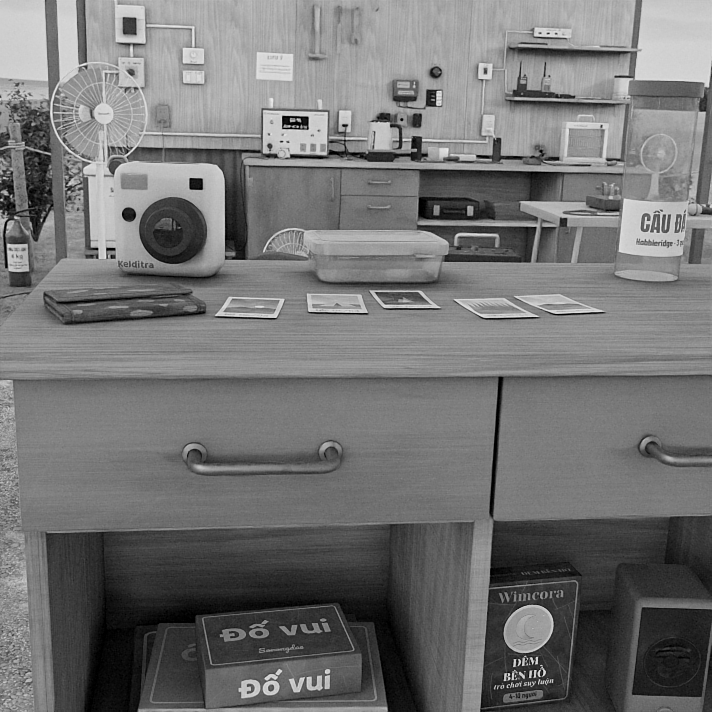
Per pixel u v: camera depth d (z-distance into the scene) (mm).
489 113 6413
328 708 1056
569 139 6310
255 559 1348
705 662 1135
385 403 858
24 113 7909
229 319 921
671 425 899
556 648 1190
